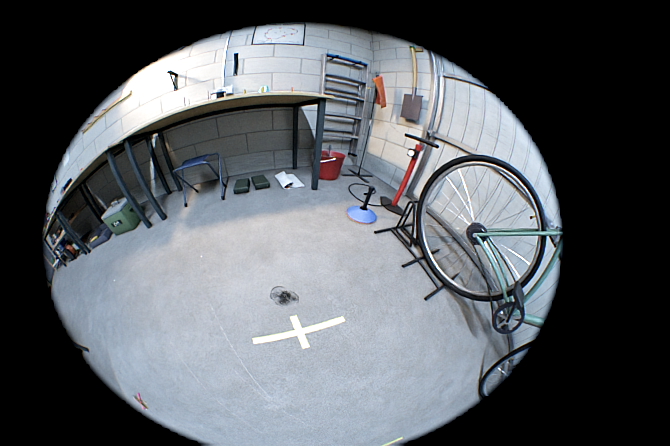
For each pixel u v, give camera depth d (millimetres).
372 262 666
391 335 431
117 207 596
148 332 351
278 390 291
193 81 356
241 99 457
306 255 687
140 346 283
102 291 388
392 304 522
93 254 553
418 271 627
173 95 392
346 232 794
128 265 565
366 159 1412
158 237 733
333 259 675
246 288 565
